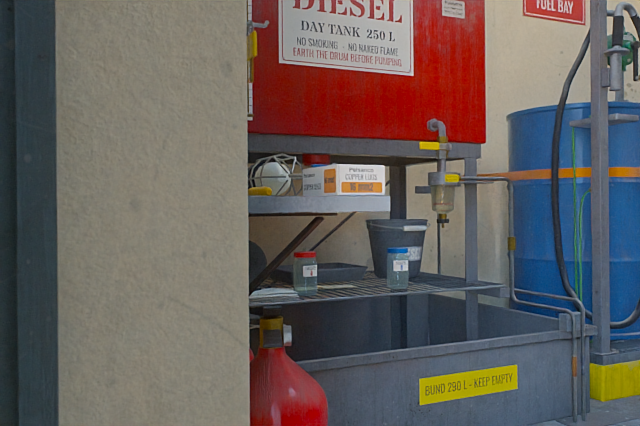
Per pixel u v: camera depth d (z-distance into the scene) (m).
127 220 0.519
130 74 0.521
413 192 2.780
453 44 2.076
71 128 0.501
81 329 0.504
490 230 2.962
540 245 2.431
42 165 0.449
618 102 2.318
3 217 0.449
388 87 1.969
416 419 1.686
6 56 0.450
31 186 0.446
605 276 2.096
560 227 2.326
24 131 0.444
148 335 0.526
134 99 0.522
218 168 0.552
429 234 2.815
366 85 1.936
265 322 0.861
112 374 0.514
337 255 2.619
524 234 2.499
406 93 1.997
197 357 0.543
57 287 0.453
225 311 0.554
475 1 2.115
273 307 0.765
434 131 2.042
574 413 1.866
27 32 0.445
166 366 0.532
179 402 0.537
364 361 1.602
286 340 0.865
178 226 0.537
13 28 0.452
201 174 0.546
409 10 2.002
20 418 0.442
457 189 2.882
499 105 2.988
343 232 2.632
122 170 0.518
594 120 2.108
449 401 1.732
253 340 2.393
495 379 1.800
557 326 2.079
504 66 3.003
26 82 0.445
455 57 2.079
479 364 1.777
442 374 1.723
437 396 1.715
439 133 1.983
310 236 2.567
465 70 2.096
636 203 2.345
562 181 2.366
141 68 0.524
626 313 2.329
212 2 0.550
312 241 2.571
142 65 0.525
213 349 0.549
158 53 0.530
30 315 0.445
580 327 1.895
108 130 0.513
